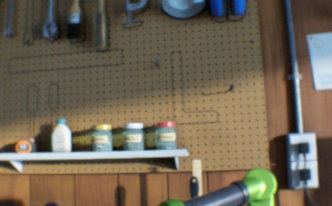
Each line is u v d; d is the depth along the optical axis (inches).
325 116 44.97
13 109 50.02
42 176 49.38
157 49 48.02
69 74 49.38
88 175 48.47
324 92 45.32
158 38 48.17
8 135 49.69
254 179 24.38
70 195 48.51
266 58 46.91
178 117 46.60
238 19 46.95
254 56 46.11
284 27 47.03
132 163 46.75
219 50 46.84
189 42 47.52
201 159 45.58
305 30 46.56
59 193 48.76
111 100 48.11
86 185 48.35
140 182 47.38
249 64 46.08
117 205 47.46
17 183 49.79
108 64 48.74
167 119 46.77
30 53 50.62
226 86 46.18
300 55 46.29
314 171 42.95
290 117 45.63
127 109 47.66
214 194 22.44
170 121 46.68
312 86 45.63
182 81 47.05
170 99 47.01
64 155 44.29
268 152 45.53
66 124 48.62
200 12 47.77
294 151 43.58
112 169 47.03
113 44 48.97
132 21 47.50
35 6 51.40
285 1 46.80
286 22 47.07
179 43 47.69
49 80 49.71
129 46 48.62
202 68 46.88
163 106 47.03
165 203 20.71
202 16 47.67
